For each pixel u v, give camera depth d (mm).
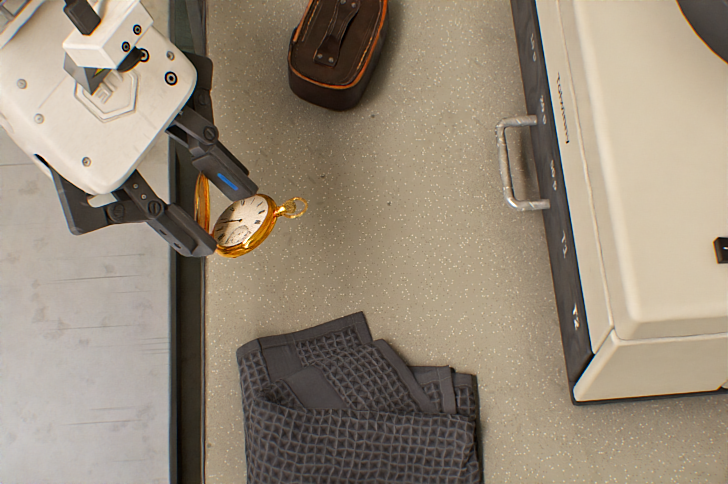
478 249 918
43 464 829
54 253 889
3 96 637
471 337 890
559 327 895
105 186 659
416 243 918
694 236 711
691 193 722
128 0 603
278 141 949
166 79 682
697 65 757
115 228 898
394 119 959
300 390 841
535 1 899
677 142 735
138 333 867
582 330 804
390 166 943
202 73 719
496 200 934
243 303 896
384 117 959
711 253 707
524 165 946
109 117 661
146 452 834
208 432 858
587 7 771
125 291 879
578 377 844
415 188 936
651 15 770
